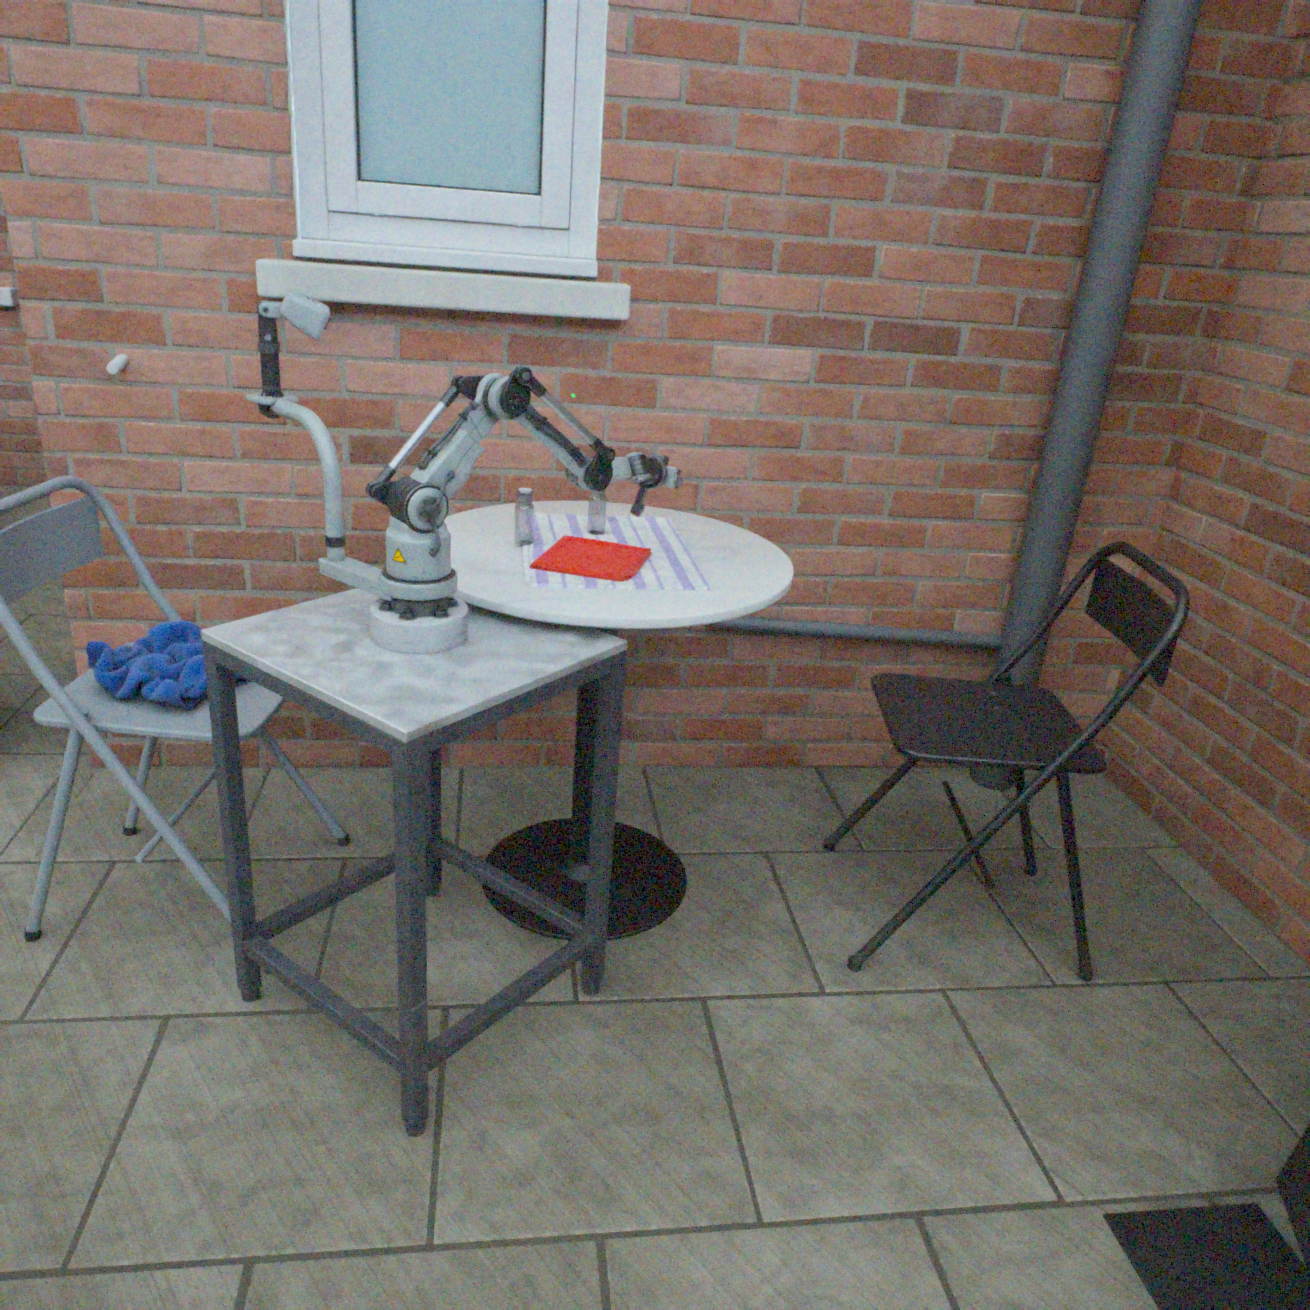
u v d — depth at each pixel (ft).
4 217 13.672
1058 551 7.891
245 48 6.264
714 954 6.483
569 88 6.710
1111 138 7.005
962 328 7.518
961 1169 5.112
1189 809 7.975
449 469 4.797
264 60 6.302
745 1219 4.762
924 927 6.891
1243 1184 5.147
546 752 8.440
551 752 8.446
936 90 6.866
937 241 7.241
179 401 7.009
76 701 5.799
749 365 7.412
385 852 7.236
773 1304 4.395
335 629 5.091
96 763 7.962
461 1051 5.589
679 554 6.210
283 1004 5.817
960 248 7.292
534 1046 5.661
